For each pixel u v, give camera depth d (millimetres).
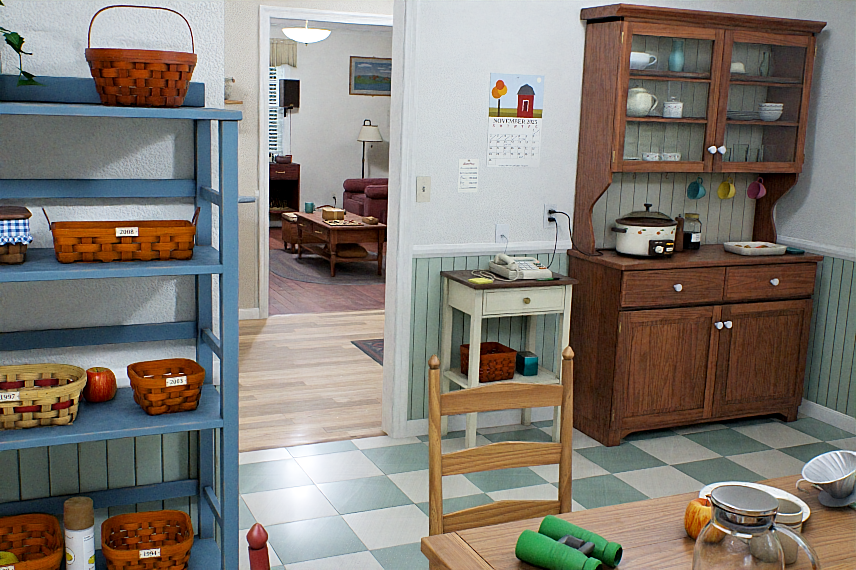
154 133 2136
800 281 4656
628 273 4224
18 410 1879
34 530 2135
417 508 3653
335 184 11695
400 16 4083
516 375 4357
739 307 4528
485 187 4364
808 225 4910
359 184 10957
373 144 11800
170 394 2007
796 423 4823
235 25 6249
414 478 3942
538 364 4667
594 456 4266
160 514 2213
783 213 5062
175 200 2182
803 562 1692
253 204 6521
